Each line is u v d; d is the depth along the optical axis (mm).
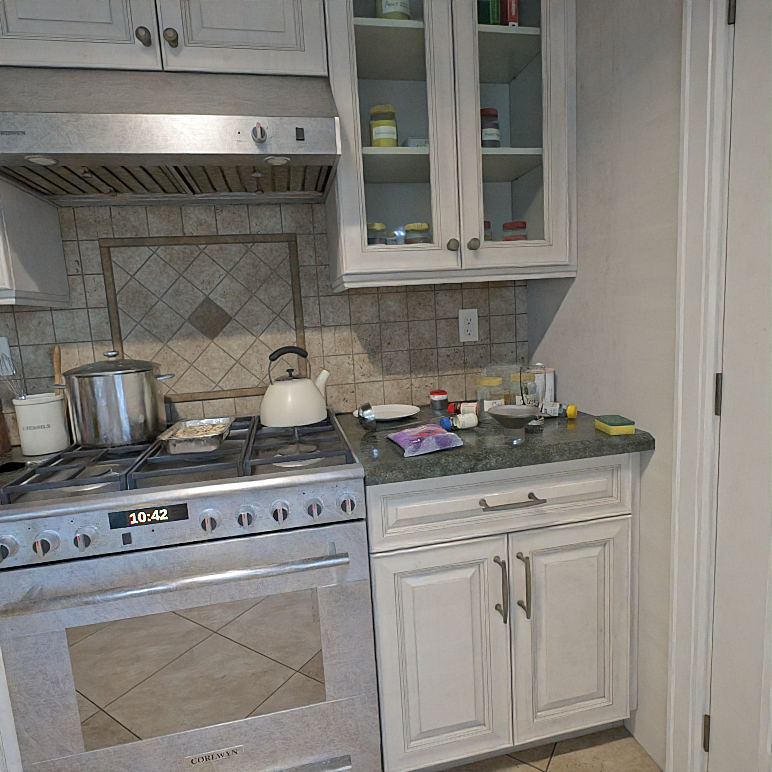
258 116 1096
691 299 1067
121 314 1548
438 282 1419
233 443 1432
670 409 1179
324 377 1523
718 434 1052
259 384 1661
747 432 983
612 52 1269
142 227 1529
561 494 1235
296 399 1397
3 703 1031
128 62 1175
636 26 1181
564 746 1404
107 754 1050
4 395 1510
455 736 1263
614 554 1287
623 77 1238
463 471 1141
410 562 1177
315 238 1637
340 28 1259
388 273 1380
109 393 1269
